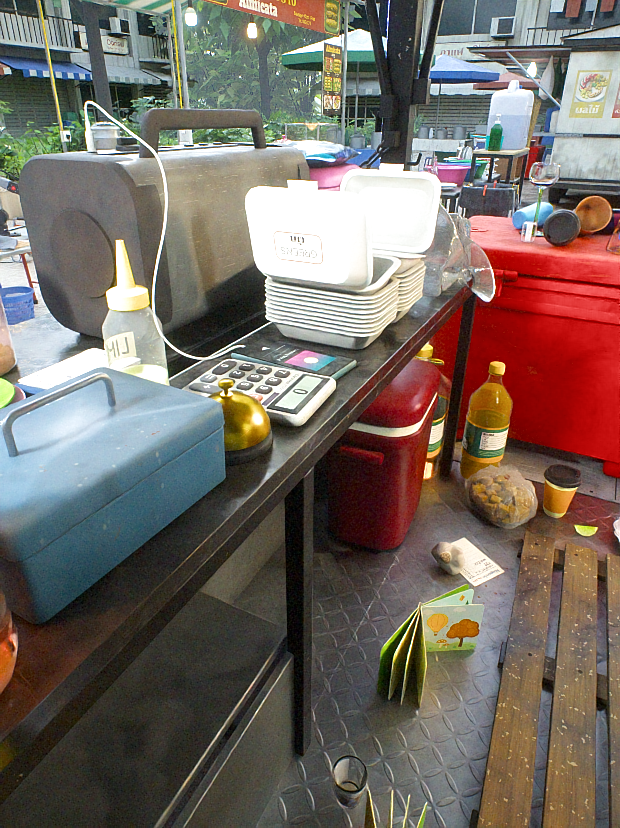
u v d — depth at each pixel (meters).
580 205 1.382
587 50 7.038
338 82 5.846
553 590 1.110
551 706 0.871
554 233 1.311
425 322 0.898
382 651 0.863
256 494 0.497
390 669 0.919
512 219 1.522
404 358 0.828
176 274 0.754
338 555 1.193
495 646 0.992
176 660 0.697
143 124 0.705
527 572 1.112
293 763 0.811
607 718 0.857
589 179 7.595
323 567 1.161
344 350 0.789
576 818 0.723
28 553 0.333
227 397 0.531
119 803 0.552
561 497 1.271
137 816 0.542
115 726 0.621
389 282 0.813
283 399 0.614
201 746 0.603
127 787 0.565
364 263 0.686
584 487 1.419
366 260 0.686
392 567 1.163
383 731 0.854
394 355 0.779
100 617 0.369
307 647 0.721
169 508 0.443
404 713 0.880
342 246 0.662
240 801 0.668
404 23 1.110
